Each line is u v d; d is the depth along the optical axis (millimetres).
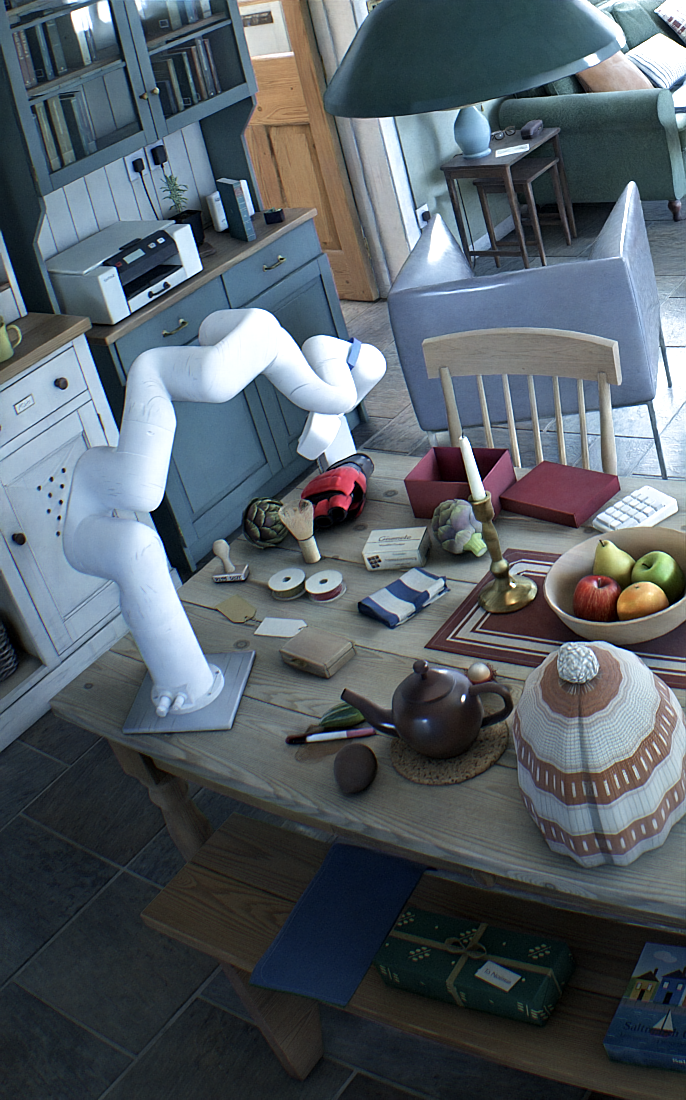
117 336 3329
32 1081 1672
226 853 1794
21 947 2040
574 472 2222
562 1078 1325
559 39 1405
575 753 1334
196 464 3573
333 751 1605
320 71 5236
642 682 1434
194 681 1721
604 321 3441
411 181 5409
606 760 1327
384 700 1710
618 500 2161
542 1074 1340
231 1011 1900
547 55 1384
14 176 3258
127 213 3897
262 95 5408
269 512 2146
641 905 1285
